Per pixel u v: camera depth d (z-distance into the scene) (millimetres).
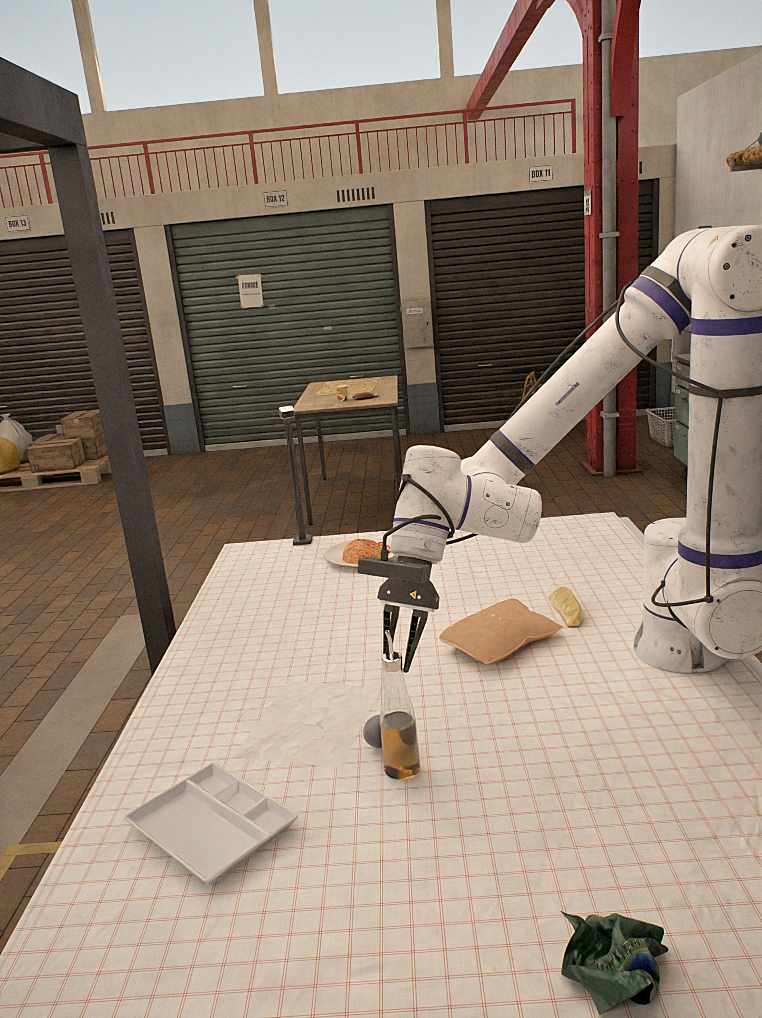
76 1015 1011
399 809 1330
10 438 7427
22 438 7480
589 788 1338
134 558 2429
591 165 5438
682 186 6958
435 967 1032
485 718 1562
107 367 2254
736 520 1402
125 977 1059
